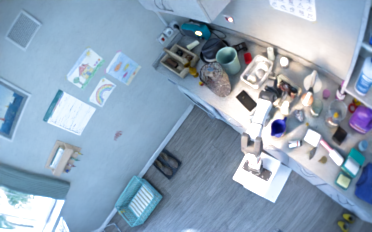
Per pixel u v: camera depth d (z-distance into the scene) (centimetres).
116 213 266.5
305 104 116.1
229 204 205.1
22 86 109.2
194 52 178.7
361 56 74.2
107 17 134.0
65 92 139.9
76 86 145.6
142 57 177.9
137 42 165.8
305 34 101.3
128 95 188.9
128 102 193.1
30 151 135.1
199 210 217.4
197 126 257.2
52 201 182.9
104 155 203.3
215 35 175.1
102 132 187.6
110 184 231.9
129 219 231.2
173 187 242.4
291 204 174.4
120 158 223.0
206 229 205.0
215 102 151.7
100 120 179.4
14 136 116.5
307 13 84.2
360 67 73.4
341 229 133.3
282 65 132.8
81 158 182.4
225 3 108.4
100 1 122.3
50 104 134.0
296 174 183.5
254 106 136.2
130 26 152.5
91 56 142.4
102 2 123.9
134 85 188.0
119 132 203.5
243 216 193.1
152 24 165.8
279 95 101.7
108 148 202.9
